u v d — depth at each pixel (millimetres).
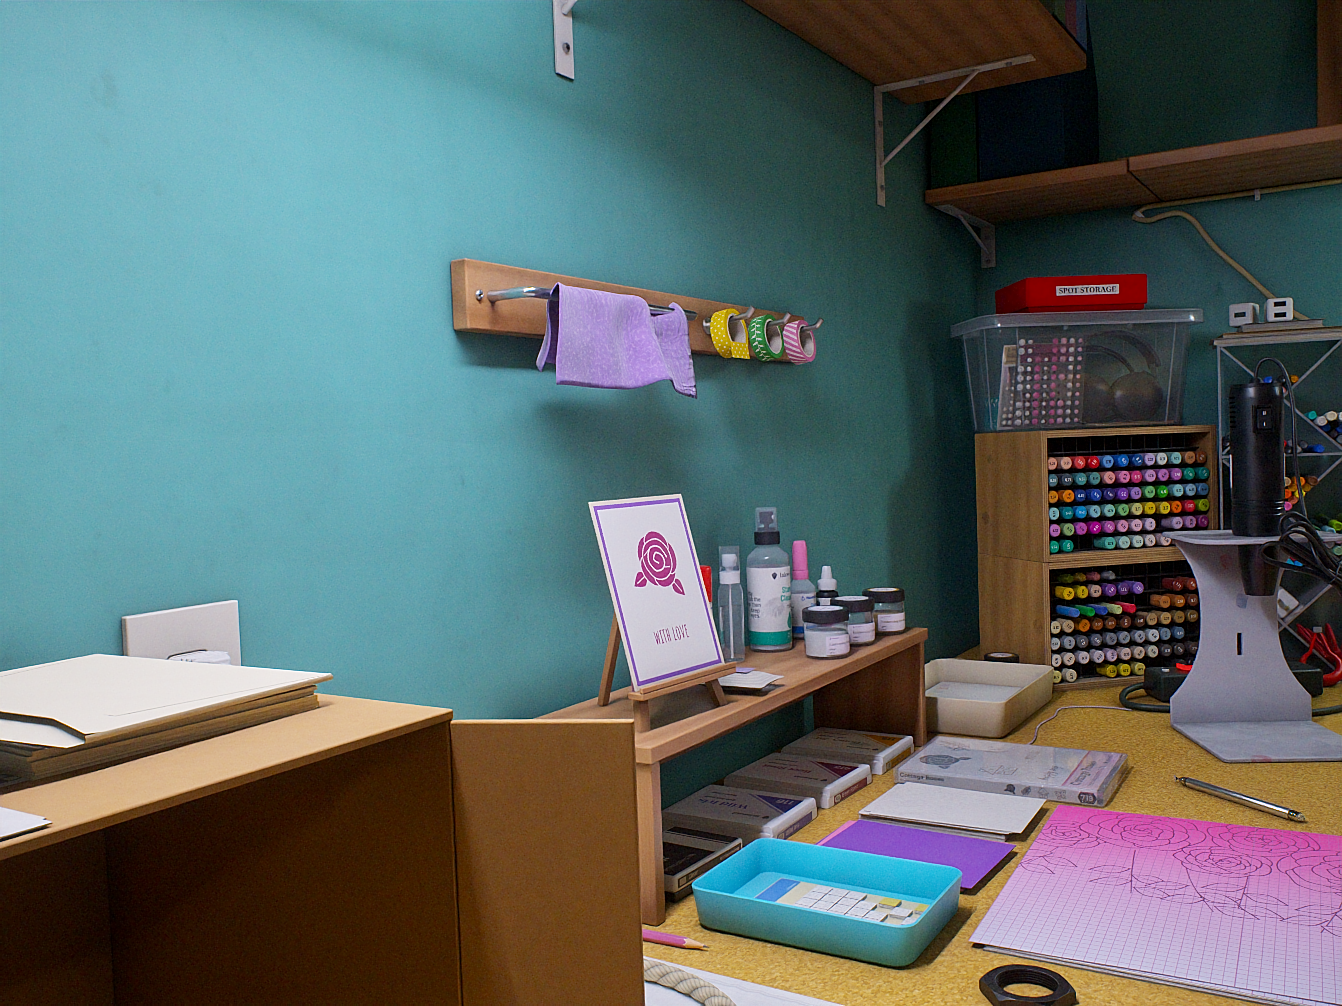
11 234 570
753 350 1144
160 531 637
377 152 774
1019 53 1392
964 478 1794
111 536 613
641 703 835
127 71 623
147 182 633
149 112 634
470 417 849
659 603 873
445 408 827
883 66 1421
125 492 620
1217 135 1659
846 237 1424
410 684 795
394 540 784
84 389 601
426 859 448
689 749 1060
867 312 1477
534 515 910
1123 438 1533
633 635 842
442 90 828
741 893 839
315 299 729
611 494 998
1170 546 1517
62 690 442
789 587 1134
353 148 757
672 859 872
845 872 844
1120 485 1544
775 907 754
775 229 1263
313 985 488
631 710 899
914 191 1623
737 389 1188
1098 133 1728
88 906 555
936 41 1339
